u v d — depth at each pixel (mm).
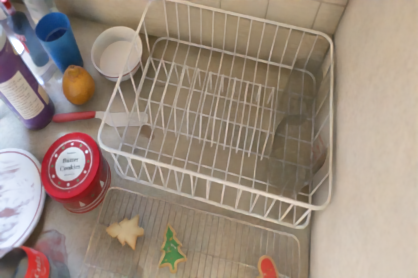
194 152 626
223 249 547
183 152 626
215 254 543
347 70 510
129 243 524
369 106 401
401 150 308
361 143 407
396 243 291
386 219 315
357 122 432
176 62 724
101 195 570
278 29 639
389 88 355
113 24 760
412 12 331
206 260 539
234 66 721
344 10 582
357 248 369
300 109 655
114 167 590
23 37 637
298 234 560
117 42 716
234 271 532
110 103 527
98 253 541
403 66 331
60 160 533
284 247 550
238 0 626
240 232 560
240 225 565
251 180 603
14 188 577
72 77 613
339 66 556
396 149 318
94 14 750
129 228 534
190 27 700
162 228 561
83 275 526
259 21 643
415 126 291
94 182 525
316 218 545
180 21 694
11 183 581
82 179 519
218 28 680
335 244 439
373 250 331
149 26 733
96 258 538
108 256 539
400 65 338
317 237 522
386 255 305
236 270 533
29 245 545
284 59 700
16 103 563
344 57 536
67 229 558
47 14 631
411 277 261
